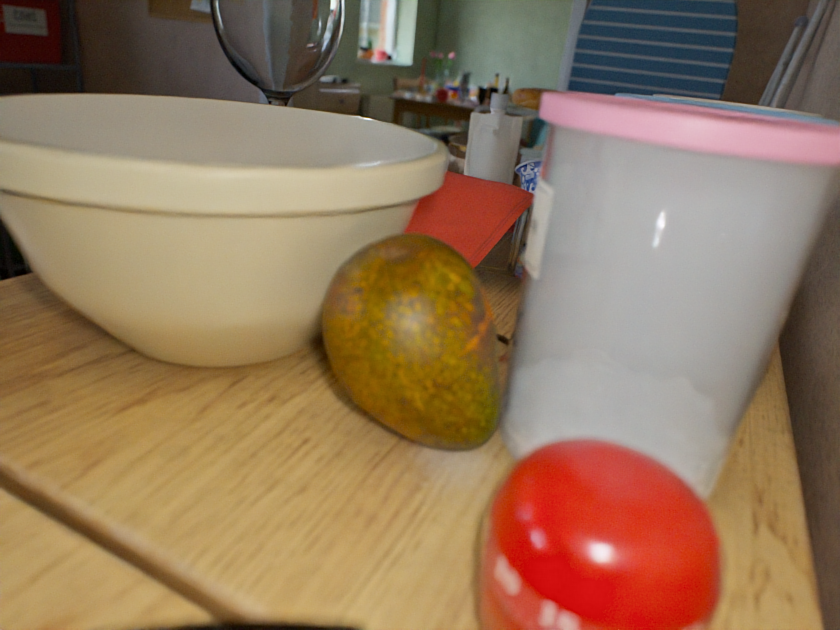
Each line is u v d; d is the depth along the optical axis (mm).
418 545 209
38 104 328
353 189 233
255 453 246
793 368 440
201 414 267
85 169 201
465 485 242
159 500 216
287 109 412
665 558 139
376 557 202
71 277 247
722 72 1414
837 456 291
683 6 1406
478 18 5698
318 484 233
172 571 193
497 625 161
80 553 191
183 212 210
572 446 170
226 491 224
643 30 1459
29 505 209
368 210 256
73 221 223
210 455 242
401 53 5654
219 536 203
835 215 454
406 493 234
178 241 226
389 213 271
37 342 309
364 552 204
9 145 204
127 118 375
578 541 142
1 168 208
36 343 308
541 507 151
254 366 311
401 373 223
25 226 237
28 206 226
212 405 274
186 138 398
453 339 224
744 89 1502
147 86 2407
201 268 236
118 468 229
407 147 362
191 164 205
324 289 271
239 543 202
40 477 221
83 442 241
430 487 238
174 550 196
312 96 2517
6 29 2247
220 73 2222
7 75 2583
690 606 140
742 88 1504
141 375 291
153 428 254
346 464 246
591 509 147
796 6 1405
